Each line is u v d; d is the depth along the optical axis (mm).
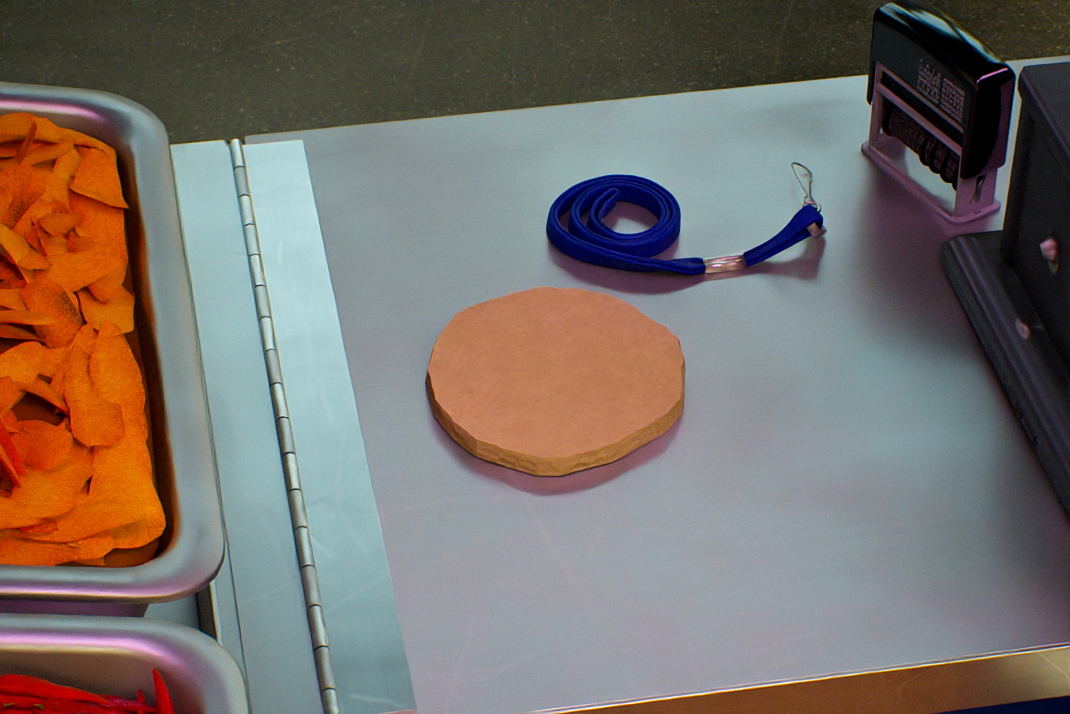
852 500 1208
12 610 1060
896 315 1303
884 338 1290
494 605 1158
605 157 1395
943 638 1146
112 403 1121
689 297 1312
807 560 1180
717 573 1173
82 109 1277
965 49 1318
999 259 1299
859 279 1323
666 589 1166
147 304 1184
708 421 1246
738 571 1174
